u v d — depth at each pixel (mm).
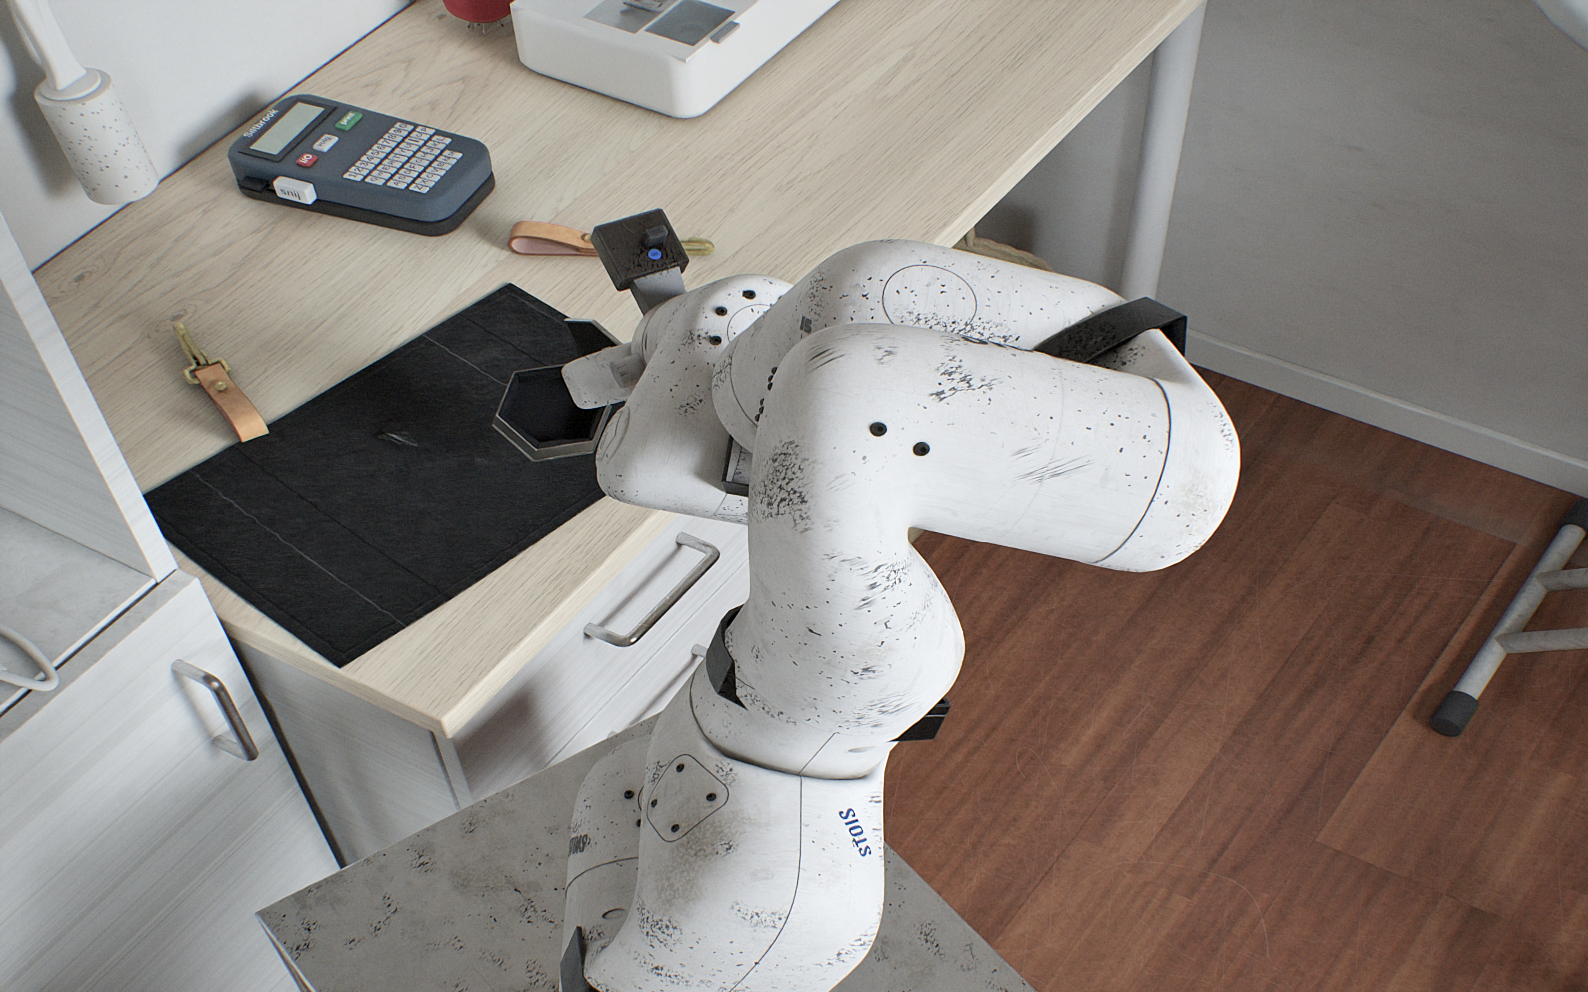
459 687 1382
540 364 1578
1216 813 2147
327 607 1429
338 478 1509
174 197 1728
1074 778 2182
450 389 1564
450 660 1397
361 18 1856
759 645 804
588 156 1742
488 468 1507
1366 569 2350
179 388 1579
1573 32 1610
